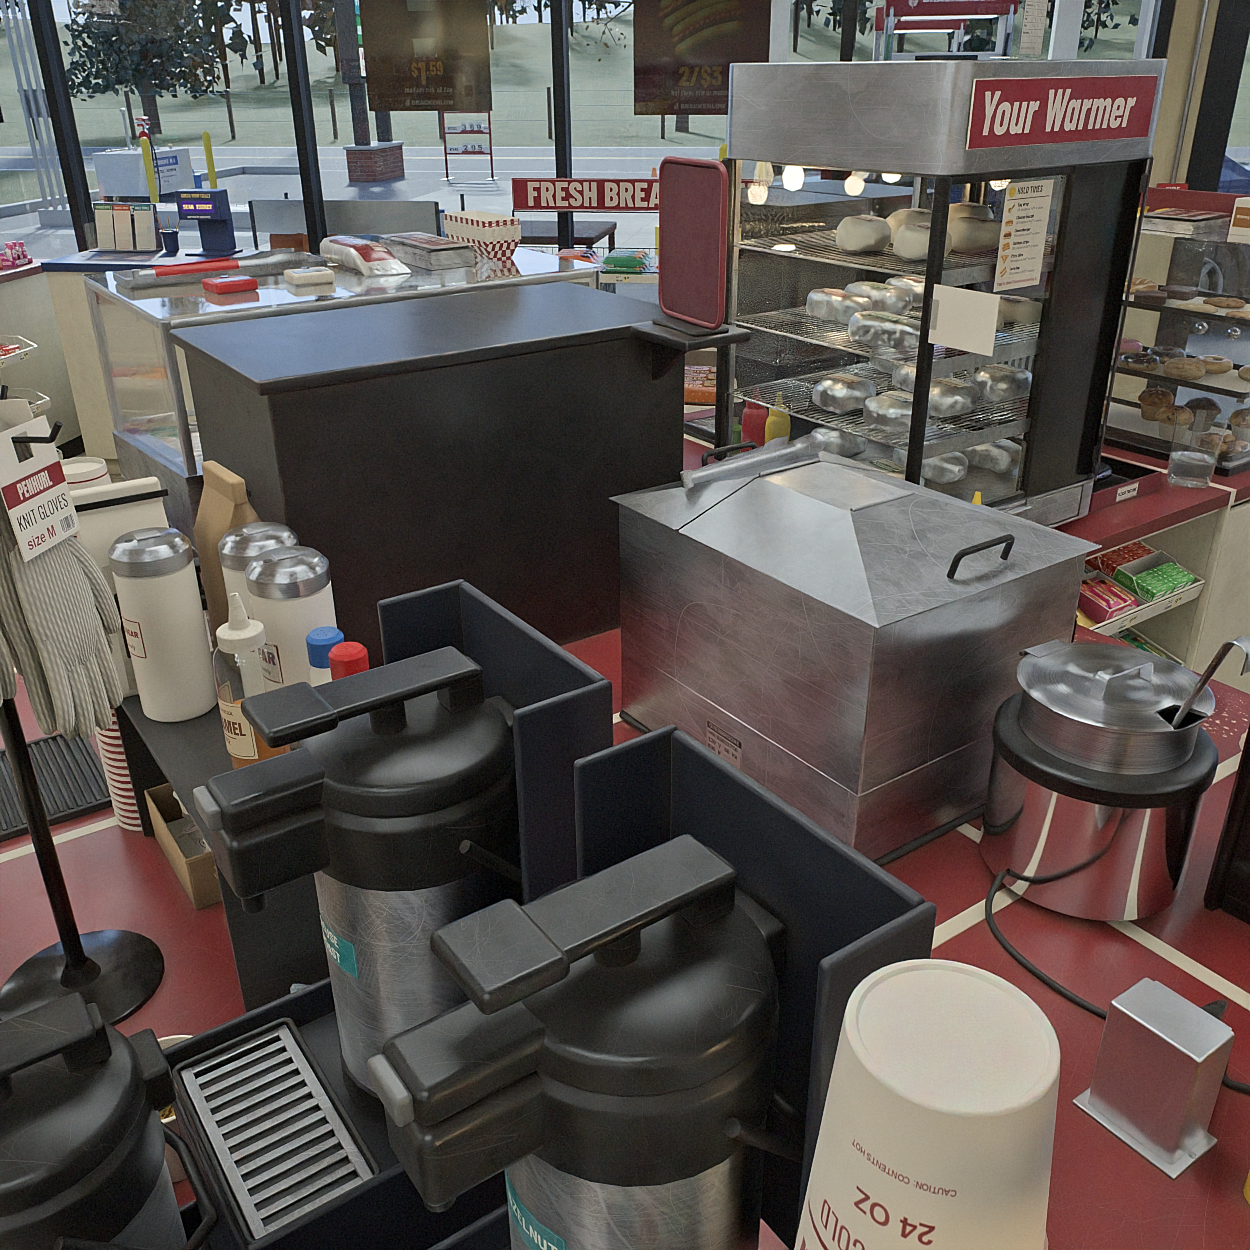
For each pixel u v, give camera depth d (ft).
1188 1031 3.145
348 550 5.247
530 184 16.077
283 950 3.683
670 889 1.786
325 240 7.238
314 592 3.695
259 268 6.811
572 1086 1.684
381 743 2.393
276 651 3.740
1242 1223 3.076
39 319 17.507
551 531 5.867
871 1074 1.065
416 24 15.939
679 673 4.968
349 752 2.368
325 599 3.749
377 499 5.240
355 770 2.327
